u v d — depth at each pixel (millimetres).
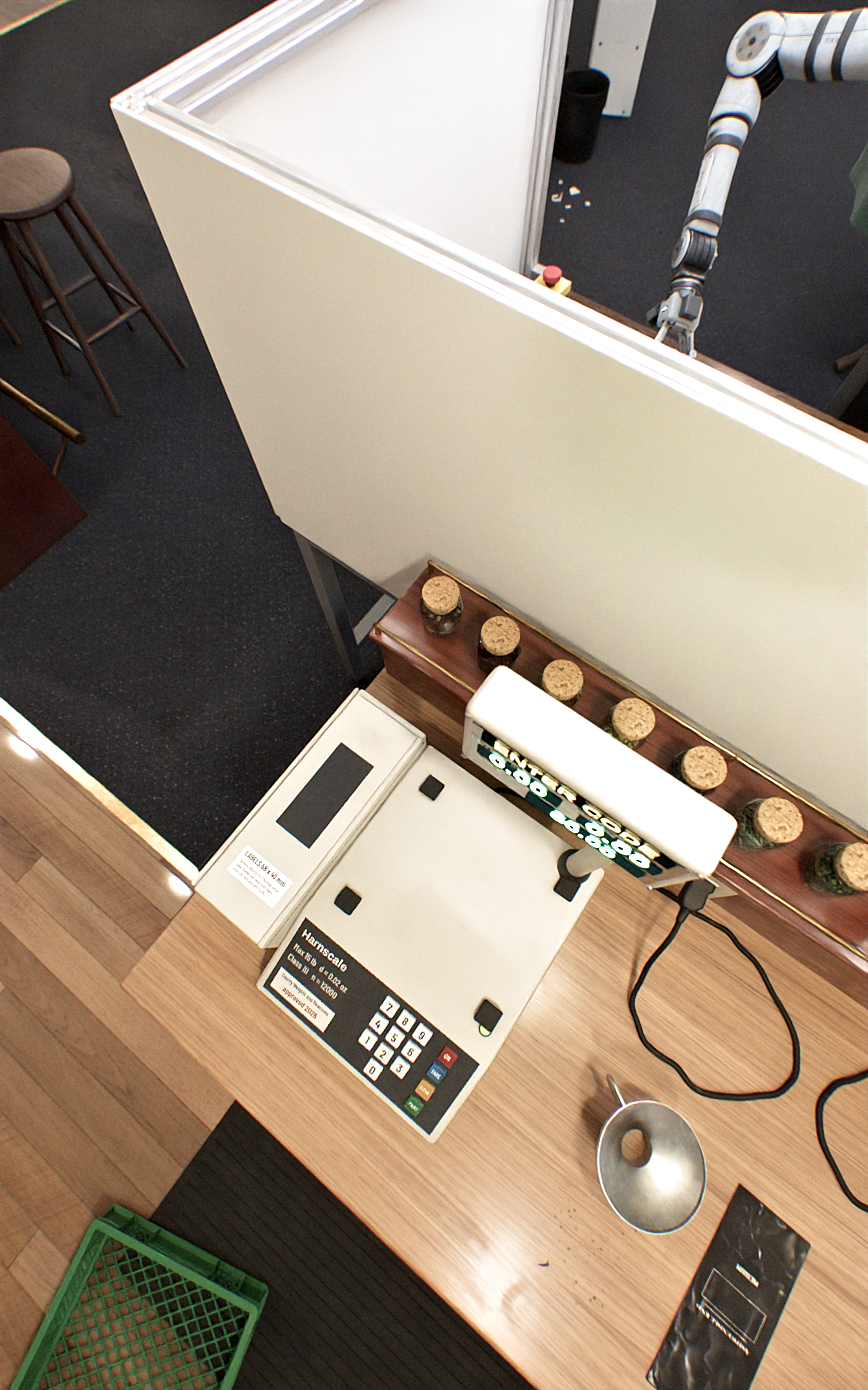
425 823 745
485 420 601
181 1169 1430
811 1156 693
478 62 945
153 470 2215
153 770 1793
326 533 1073
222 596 2018
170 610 1996
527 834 741
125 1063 1511
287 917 676
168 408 2329
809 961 743
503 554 770
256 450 985
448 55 889
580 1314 640
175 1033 735
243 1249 1373
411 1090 672
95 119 3054
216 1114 1472
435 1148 693
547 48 1048
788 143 3027
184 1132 1458
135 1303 1339
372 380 662
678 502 531
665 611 658
